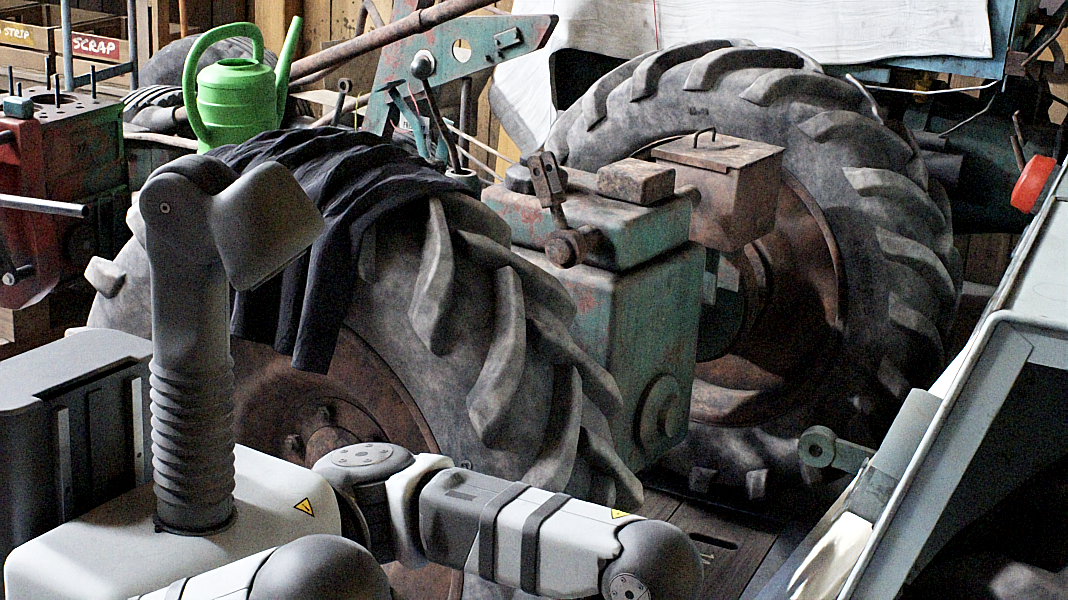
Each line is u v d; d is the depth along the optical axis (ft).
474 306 6.834
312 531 4.187
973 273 17.283
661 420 9.270
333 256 6.823
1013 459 6.138
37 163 9.487
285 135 7.376
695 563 4.164
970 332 15.761
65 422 4.049
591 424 7.054
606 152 11.407
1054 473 5.232
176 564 3.851
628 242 8.772
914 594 5.492
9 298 9.759
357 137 7.408
